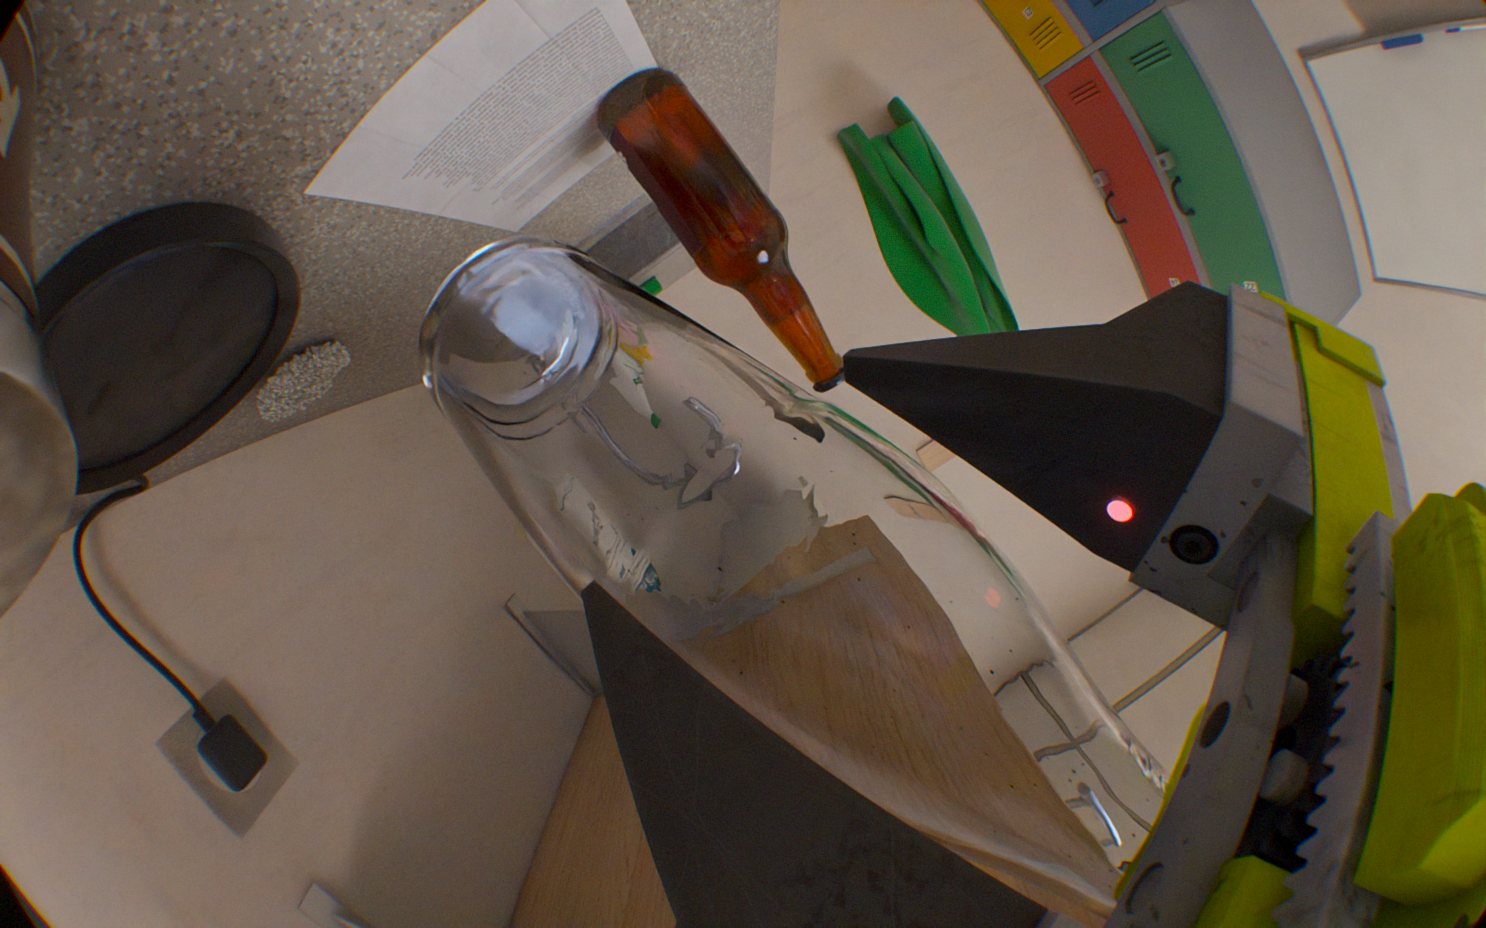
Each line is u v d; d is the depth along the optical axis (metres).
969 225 1.100
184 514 0.214
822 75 1.145
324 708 0.258
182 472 0.220
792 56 1.129
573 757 0.445
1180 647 1.271
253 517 0.276
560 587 0.616
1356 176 0.503
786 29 1.102
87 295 0.065
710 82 0.336
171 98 0.057
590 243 0.544
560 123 0.268
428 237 0.284
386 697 0.314
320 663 0.276
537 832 0.354
